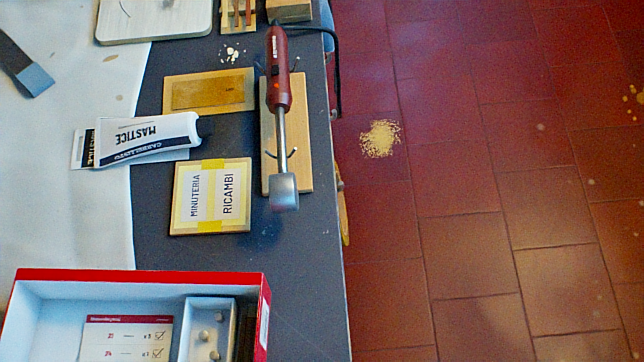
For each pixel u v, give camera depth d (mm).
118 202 648
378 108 1598
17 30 770
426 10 1742
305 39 735
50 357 572
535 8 1723
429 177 1498
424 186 1487
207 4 757
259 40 738
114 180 660
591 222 1419
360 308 1359
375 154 1536
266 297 562
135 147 654
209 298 561
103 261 617
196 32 738
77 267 616
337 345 567
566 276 1364
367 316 1350
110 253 619
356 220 1457
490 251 1402
